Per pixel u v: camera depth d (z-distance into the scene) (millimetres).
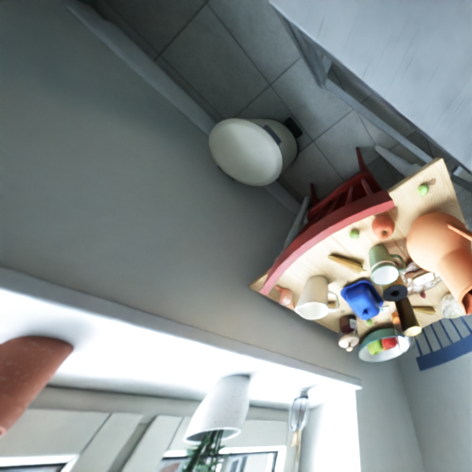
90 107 462
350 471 557
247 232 681
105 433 371
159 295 381
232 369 457
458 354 901
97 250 341
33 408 329
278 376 527
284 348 555
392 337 757
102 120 469
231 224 638
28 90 380
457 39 298
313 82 852
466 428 827
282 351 544
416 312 780
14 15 431
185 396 491
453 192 470
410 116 349
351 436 615
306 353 613
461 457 780
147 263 392
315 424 702
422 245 398
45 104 391
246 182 702
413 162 1158
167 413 461
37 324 276
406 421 892
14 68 380
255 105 860
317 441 659
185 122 718
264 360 466
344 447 605
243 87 818
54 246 304
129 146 491
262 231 754
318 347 671
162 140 586
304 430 708
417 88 326
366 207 341
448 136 383
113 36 625
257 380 516
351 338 614
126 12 652
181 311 397
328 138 994
